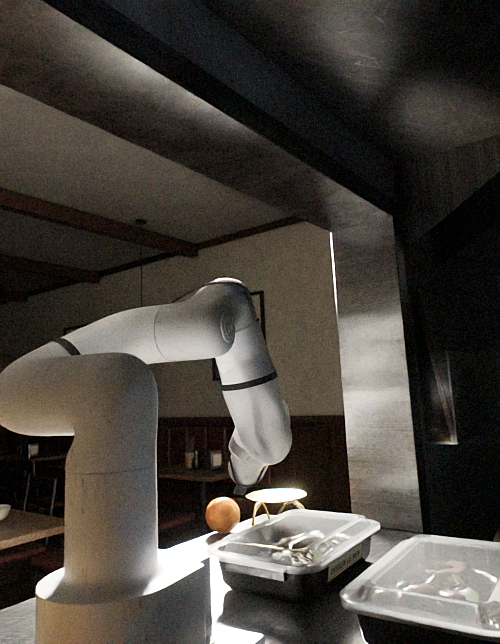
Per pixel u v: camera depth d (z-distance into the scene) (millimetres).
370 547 778
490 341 1413
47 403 456
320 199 826
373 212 899
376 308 928
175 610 429
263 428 729
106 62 466
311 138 723
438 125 841
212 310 627
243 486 833
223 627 502
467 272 1316
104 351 616
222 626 536
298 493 899
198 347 626
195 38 541
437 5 575
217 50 570
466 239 1081
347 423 939
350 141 831
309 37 617
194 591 454
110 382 444
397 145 905
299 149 682
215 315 625
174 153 646
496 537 692
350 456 929
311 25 597
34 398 461
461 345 1079
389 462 885
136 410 447
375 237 943
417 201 956
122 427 438
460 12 587
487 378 1330
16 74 477
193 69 525
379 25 602
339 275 980
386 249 928
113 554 420
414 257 1003
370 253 946
